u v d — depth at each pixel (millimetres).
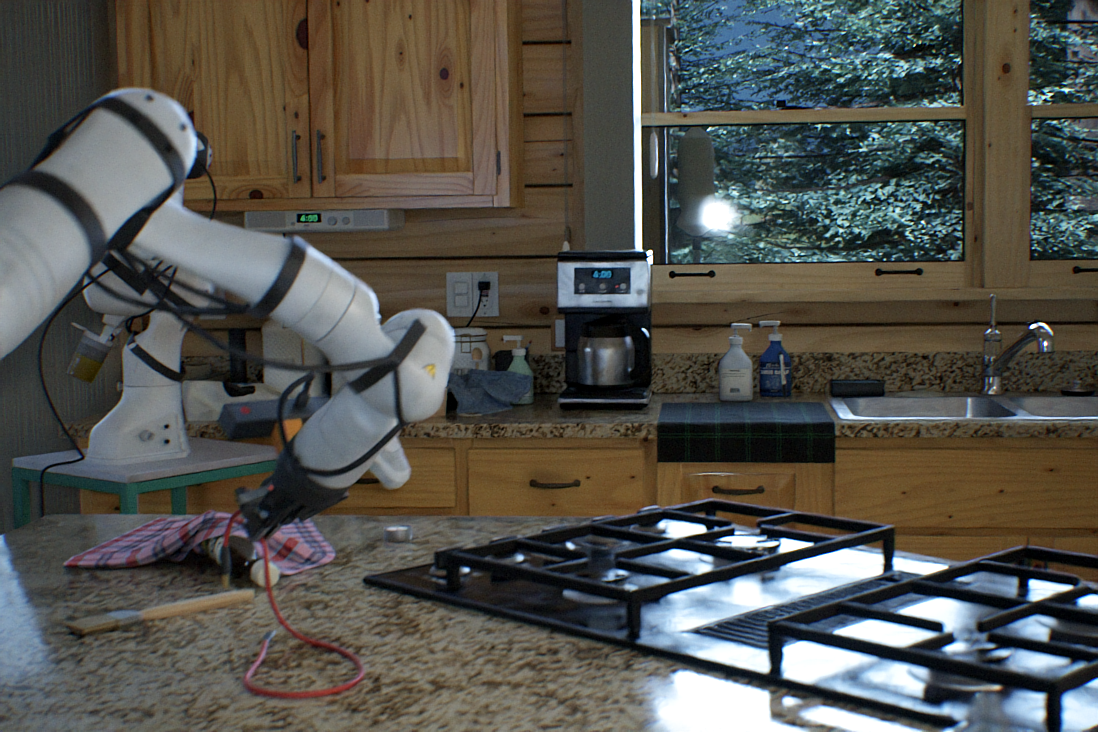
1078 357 3888
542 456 3459
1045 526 3364
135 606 1812
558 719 1376
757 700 1422
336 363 1401
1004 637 1436
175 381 3143
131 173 1223
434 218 4047
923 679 1446
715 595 1790
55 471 3045
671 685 1472
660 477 3437
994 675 1329
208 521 2020
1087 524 3354
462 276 4043
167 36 3749
